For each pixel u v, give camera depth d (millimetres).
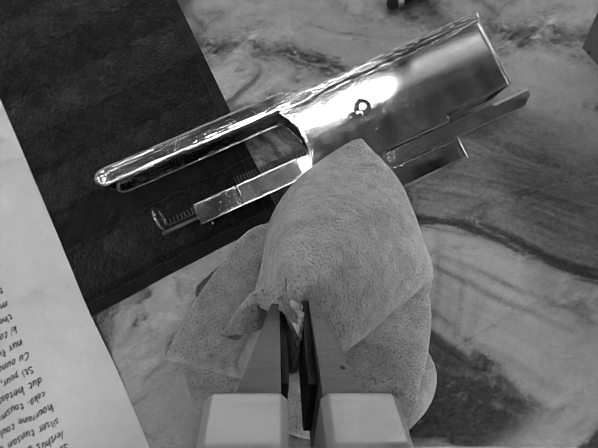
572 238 193
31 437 198
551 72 204
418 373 173
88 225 206
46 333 200
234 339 125
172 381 198
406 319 186
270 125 207
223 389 189
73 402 198
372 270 135
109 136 212
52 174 211
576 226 194
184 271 204
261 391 73
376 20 214
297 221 135
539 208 196
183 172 207
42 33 222
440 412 187
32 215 208
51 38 221
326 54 214
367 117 186
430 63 188
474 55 188
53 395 199
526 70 205
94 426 197
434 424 187
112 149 211
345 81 188
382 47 212
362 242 134
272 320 94
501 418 185
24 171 212
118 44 218
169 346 192
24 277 204
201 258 204
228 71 216
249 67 216
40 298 202
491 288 193
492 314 191
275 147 209
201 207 186
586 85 202
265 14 219
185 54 215
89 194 208
